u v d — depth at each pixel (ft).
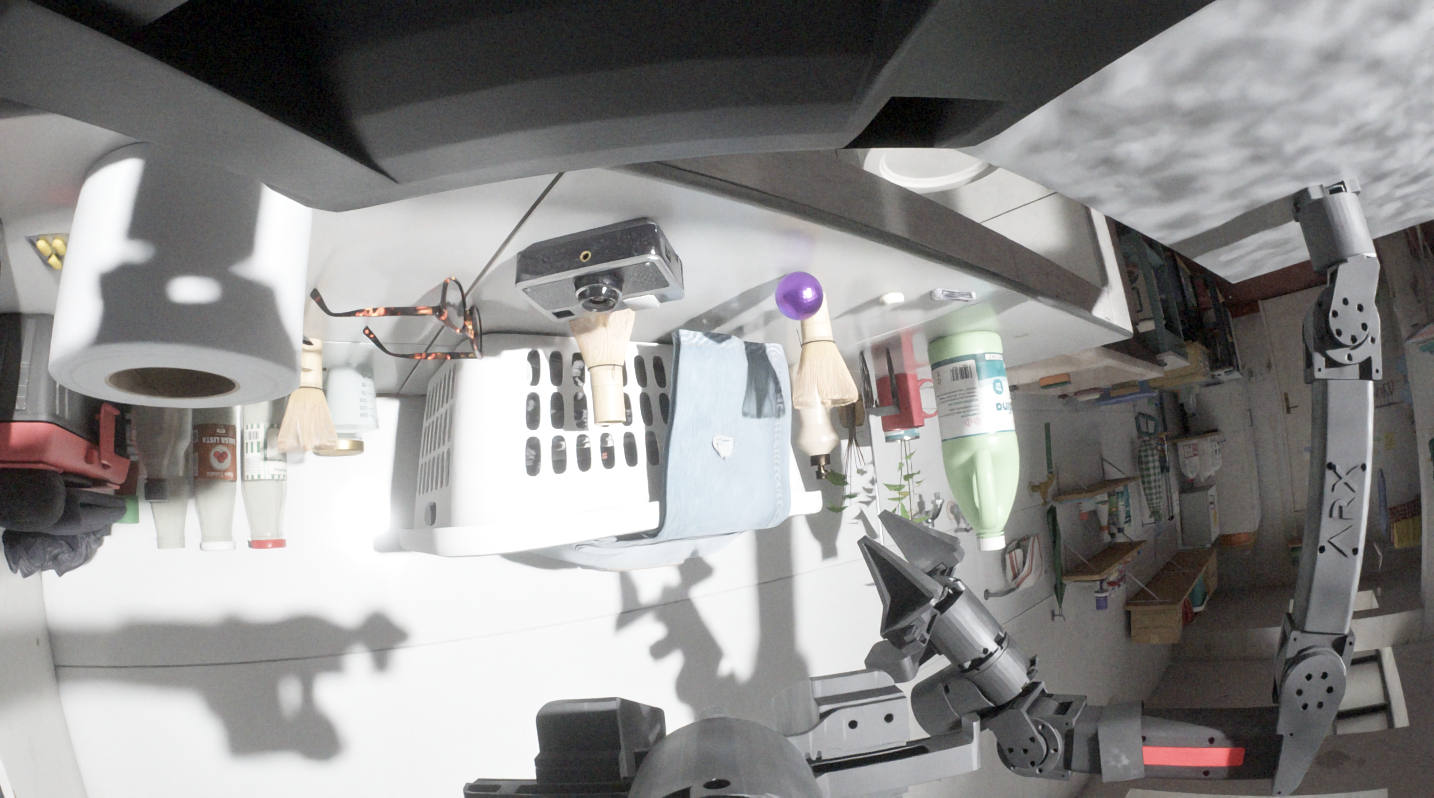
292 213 0.883
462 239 1.259
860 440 4.601
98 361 0.626
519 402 1.900
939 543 1.800
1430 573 6.017
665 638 3.318
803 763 0.506
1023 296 2.127
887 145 0.177
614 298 1.321
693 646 3.417
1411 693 4.782
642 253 1.257
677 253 1.503
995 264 1.926
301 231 0.924
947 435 2.672
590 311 1.486
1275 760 0.951
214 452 1.922
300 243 0.923
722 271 1.660
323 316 1.558
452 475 1.836
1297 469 13.087
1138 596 9.095
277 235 0.841
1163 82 0.691
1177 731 1.173
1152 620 8.345
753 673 3.639
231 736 1.904
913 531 1.823
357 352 1.948
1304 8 0.436
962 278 1.878
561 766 0.588
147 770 1.599
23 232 0.666
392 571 2.521
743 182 1.235
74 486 1.353
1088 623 7.635
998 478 2.592
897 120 0.202
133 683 1.672
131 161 0.621
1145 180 1.018
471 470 1.787
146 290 0.630
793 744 0.549
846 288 1.902
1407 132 0.602
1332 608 0.913
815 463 2.939
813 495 2.464
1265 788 5.154
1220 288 12.710
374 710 2.334
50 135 0.498
